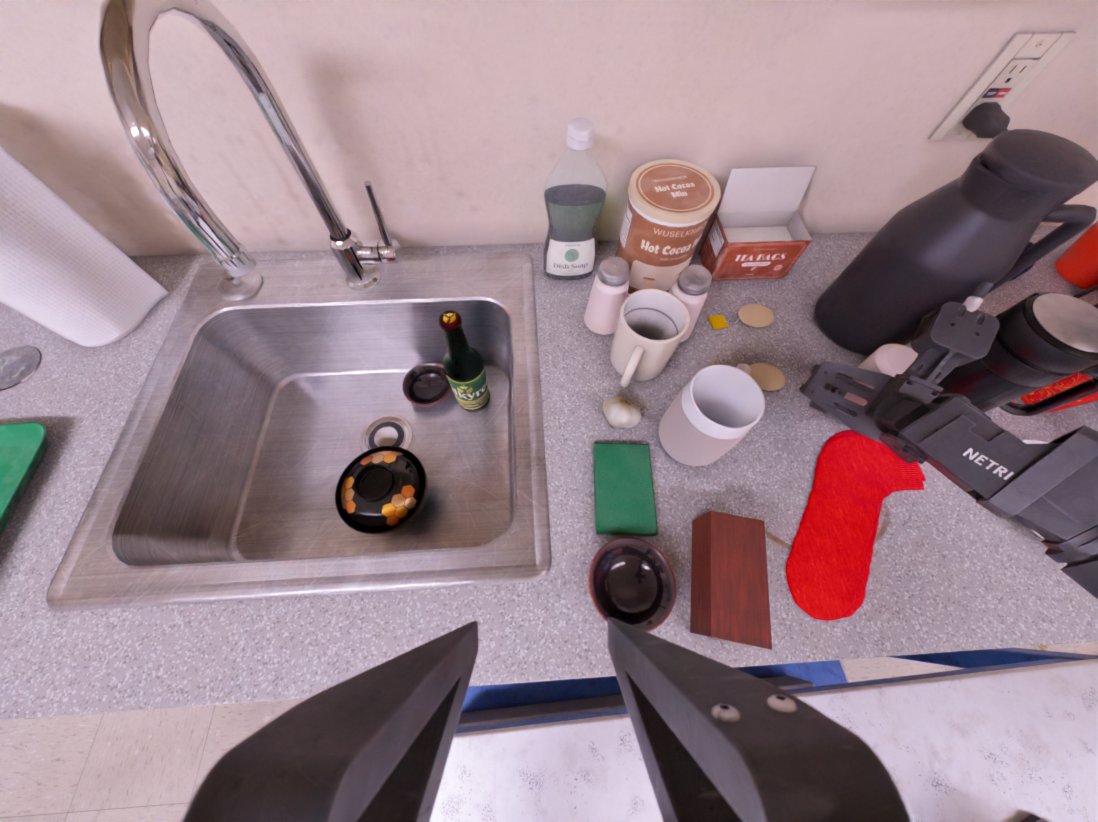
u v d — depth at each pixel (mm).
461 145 515
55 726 1077
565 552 437
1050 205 368
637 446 482
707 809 79
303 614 407
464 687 111
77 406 513
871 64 461
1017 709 477
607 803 435
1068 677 493
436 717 97
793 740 58
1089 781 448
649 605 400
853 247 662
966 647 399
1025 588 425
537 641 398
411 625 403
